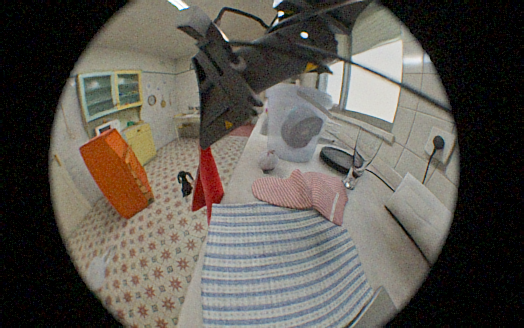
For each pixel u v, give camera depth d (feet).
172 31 2.348
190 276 1.712
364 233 0.366
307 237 0.402
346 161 0.996
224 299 0.194
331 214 0.488
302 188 0.593
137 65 3.073
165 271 1.580
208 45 0.187
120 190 2.076
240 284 0.250
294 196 0.607
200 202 0.756
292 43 0.185
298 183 0.619
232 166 6.213
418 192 0.197
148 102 5.445
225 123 0.404
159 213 3.118
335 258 0.302
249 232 0.438
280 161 0.990
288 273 0.285
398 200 0.333
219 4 1.427
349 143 1.695
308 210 0.545
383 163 0.886
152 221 2.753
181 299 1.098
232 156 7.193
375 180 0.792
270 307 0.176
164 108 7.437
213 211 0.514
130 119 4.320
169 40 3.055
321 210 0.498
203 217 3.406
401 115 0.529
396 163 0.691
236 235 0.422
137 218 2.601
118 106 2.751
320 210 0.498
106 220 1.778
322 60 0.221
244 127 14.001
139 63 3.130
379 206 0.500
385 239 0.281
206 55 0.235
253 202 0.559
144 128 4.977
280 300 0.197
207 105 0.378
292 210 0.547
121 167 2.037
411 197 0.238
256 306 0.181
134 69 2.692
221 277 0.263
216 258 0.324
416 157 0.384
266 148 1.214
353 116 1.745
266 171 0.848
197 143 8.907
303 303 0.174
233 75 0.240
